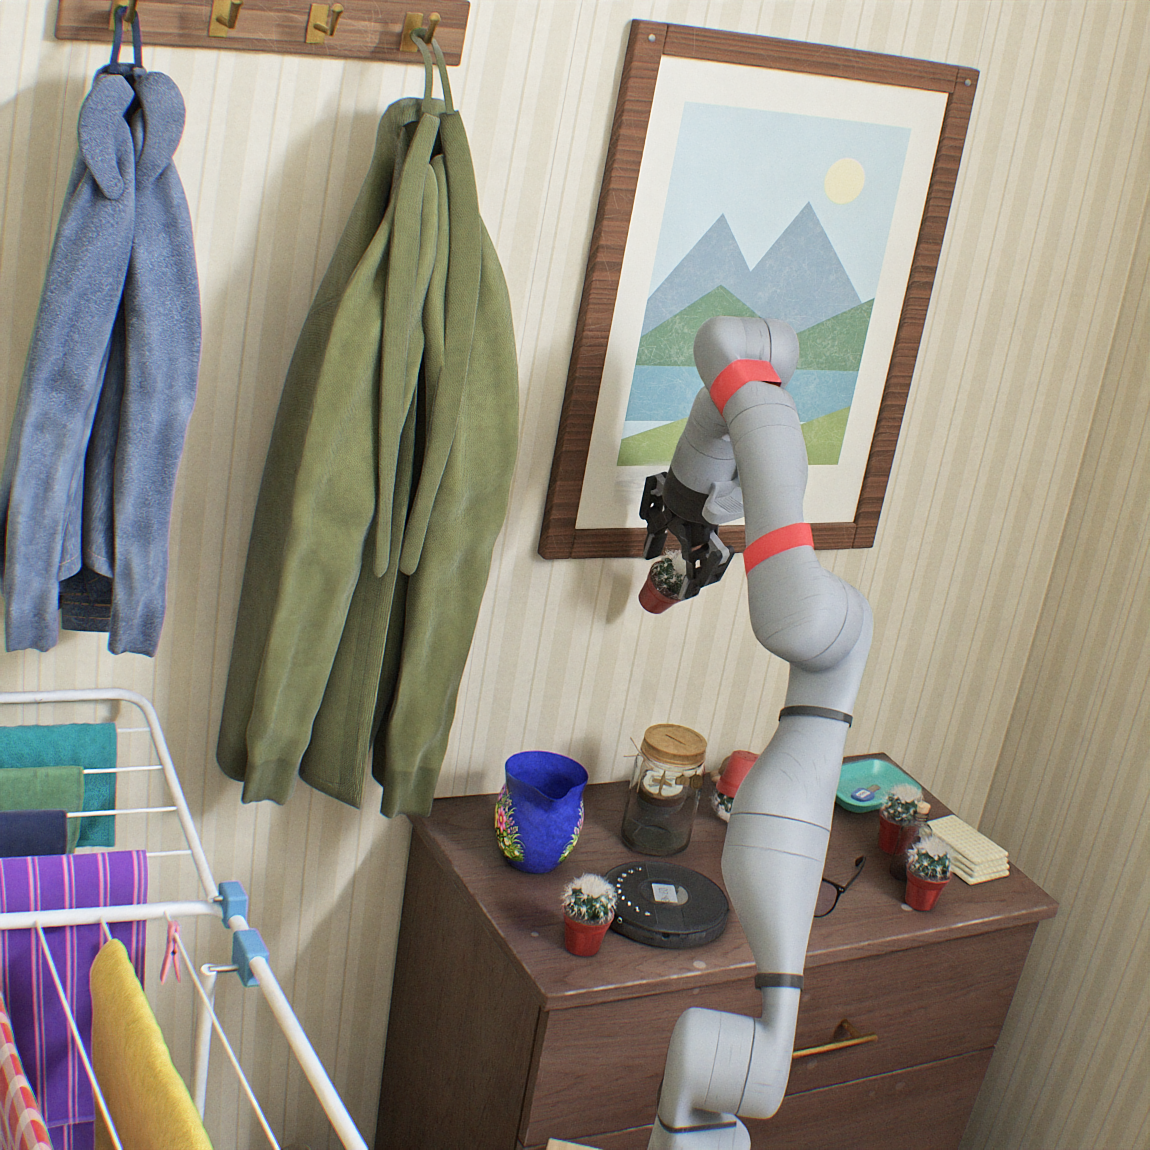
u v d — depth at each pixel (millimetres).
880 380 2205
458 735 2120
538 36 1830
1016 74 2142
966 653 2479
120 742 1904
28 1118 1308
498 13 1798
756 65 1942
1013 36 2118
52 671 1832
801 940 1557
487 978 1955
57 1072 1698
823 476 2219
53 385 1566
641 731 2252
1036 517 2444
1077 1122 2426
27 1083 1355
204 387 1801
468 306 1721
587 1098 1906
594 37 1860
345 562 1759
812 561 1643
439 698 1894
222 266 1761
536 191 1899
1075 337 2353
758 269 2058
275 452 1810
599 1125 1933
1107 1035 2381
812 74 1991
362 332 1679
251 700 1867
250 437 1847
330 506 1736
